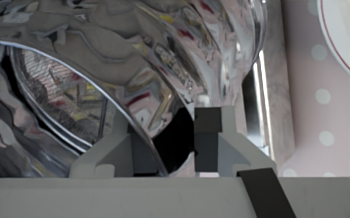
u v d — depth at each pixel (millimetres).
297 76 689
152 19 248
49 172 315
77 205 186
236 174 201
